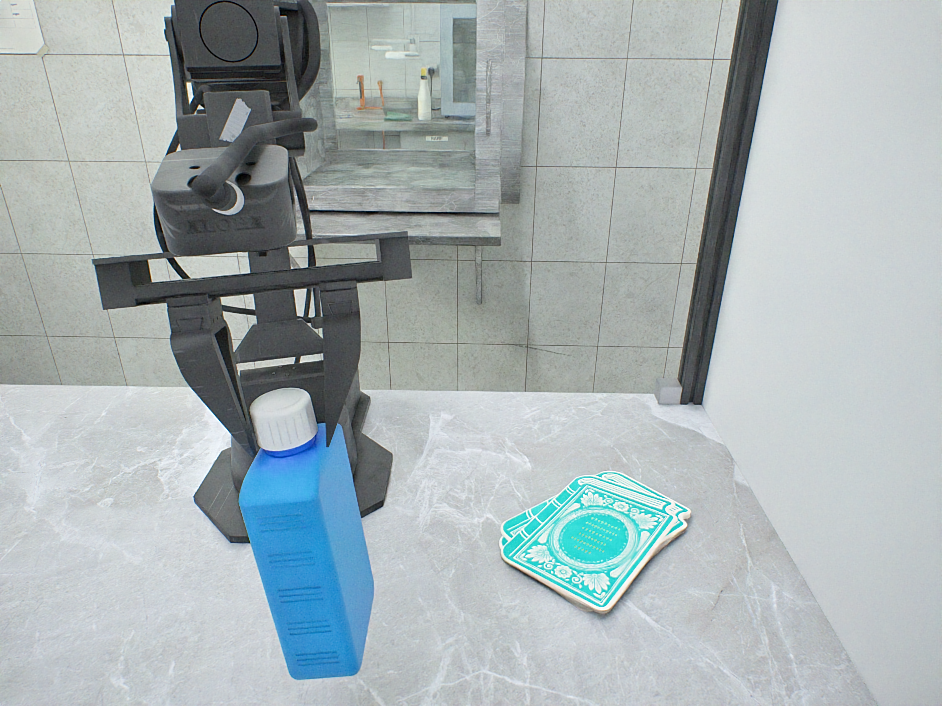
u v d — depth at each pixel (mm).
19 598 586
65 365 1947
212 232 234
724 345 816
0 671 519
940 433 433
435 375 1923
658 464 772
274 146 263
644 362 1883
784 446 653
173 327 320
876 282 505
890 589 483
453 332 1860
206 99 292
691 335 851
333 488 372
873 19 514
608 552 627
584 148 1626
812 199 605
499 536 661
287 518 342
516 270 1772
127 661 528
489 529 670
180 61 316
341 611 370
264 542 349
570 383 1921
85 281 1826
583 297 1801
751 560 633
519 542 643
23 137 1657
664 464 772
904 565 468
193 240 234
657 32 1508
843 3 557
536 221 1711
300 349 670
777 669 525
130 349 1916
